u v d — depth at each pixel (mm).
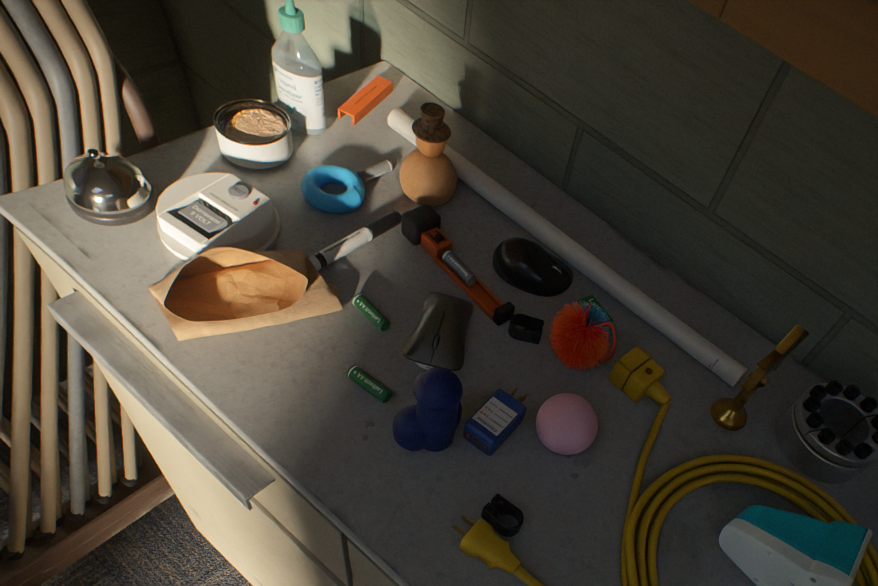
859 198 656
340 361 671
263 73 1185
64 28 740
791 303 777
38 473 1109
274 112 805
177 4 1231
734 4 388
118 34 1239
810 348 797
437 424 594
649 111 746
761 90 654
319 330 686
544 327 756
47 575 1207
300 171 803
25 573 1160
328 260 722
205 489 959
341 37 997
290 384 645
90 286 655
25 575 1163
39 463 1123
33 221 681
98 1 1195
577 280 808
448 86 918
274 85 1185
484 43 835
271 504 720
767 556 600
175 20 1268
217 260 678
